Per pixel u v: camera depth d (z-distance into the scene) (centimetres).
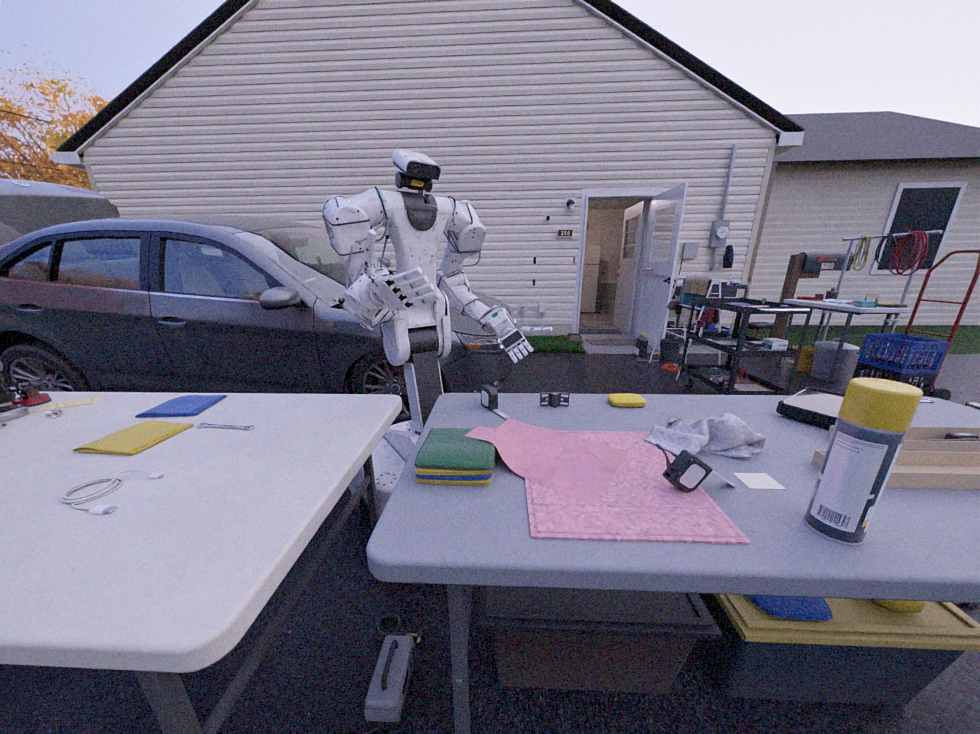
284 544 49.7
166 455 73.7
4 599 41.7
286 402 102.1
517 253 515.9
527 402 100.3
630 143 466.8
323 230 339.5
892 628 79.0
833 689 88.5
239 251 219.2
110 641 37.0
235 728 87.2
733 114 450.8
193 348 232.7
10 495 61.1
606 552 47.7
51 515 56.0
